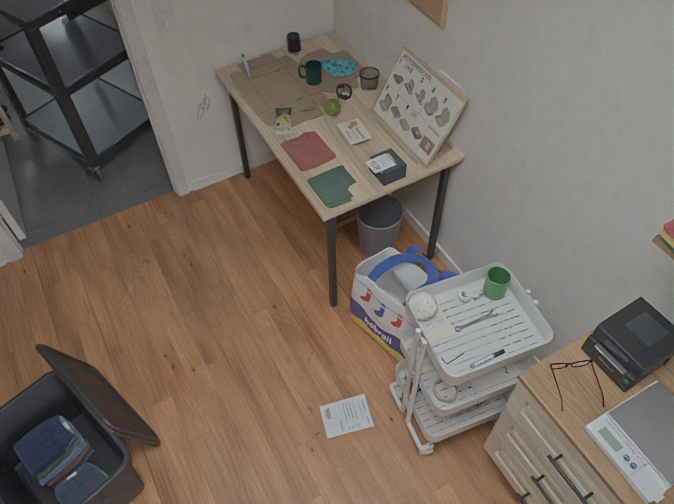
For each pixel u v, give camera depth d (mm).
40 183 3483
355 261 3087
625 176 1771
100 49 3177
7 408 2240
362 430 2519
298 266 3072
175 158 3187
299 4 2923
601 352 1766
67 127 3501
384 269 2577
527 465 2026
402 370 2508
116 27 4535
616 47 1616
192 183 3375
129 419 2413
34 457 2245
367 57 2925
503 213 2421
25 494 2289
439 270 3042
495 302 2096
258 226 3248
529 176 2175
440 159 2485
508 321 2046
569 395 1765
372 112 2644
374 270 2578
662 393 1722
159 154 3626
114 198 3398
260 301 2939
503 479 2383
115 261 3110
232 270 3062
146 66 2726
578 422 1712
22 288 3010
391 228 2883
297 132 2607
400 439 2492
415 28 2447
